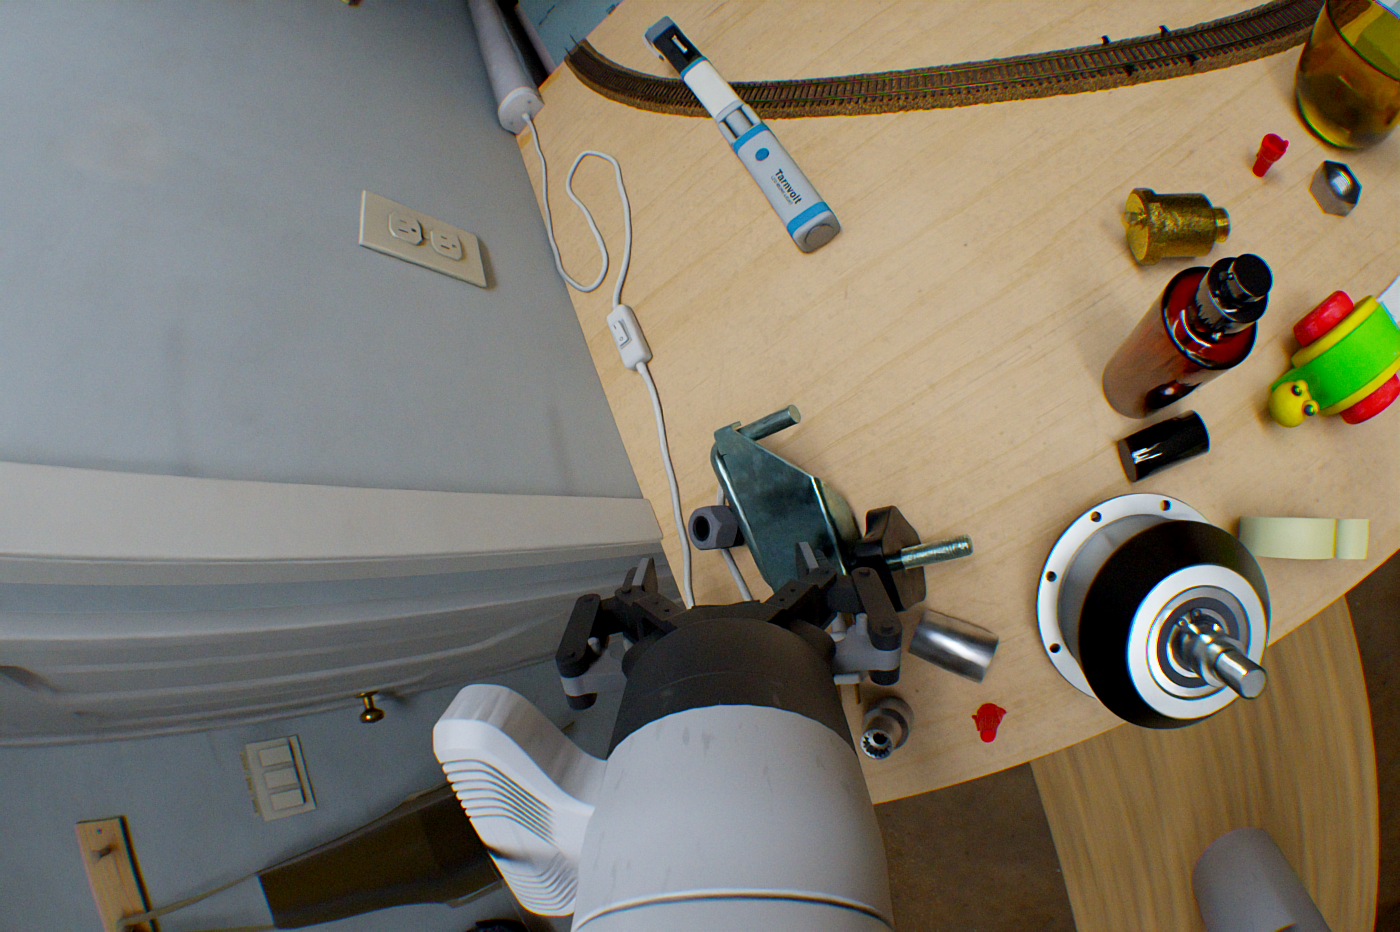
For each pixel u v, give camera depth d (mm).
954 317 276
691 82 368
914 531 273
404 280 312
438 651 621
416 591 301
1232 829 202
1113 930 241
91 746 417
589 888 76
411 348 290
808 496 272
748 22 385
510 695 113
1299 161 128
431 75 507
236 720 646
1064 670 188
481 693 112
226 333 188
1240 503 168
